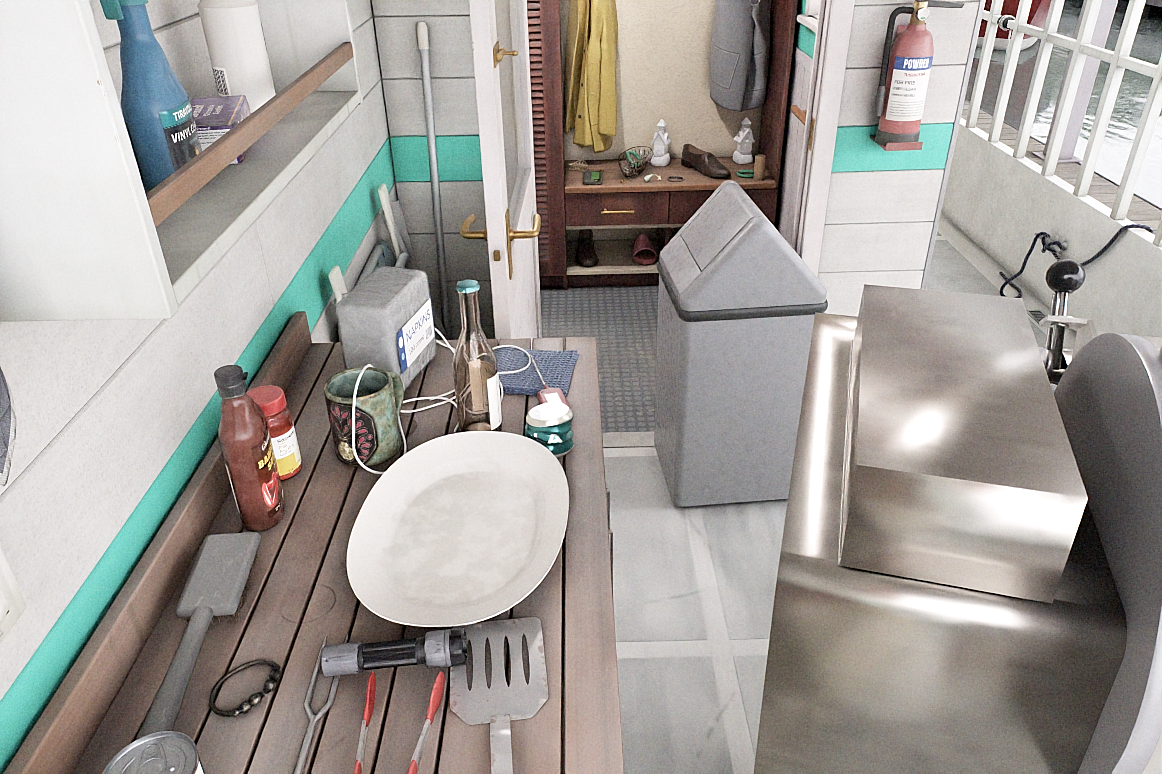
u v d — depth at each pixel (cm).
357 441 114.9
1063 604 74.5
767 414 234.7
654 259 382.0
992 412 79.7
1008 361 87.7
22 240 62.7
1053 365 106.5
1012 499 70.6
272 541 105.2
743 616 213.3
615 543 237.1
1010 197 387.6
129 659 88.4
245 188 86.9
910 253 247.4
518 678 86.1
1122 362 81.8
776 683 85.2
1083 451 89.4
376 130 214.3
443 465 115.8
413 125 227.1
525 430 120.1
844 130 229.7
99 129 58.9
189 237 75.2
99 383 88.2
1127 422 78.5
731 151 390.2
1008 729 79.8
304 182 156.0
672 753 180.8
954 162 442.8
